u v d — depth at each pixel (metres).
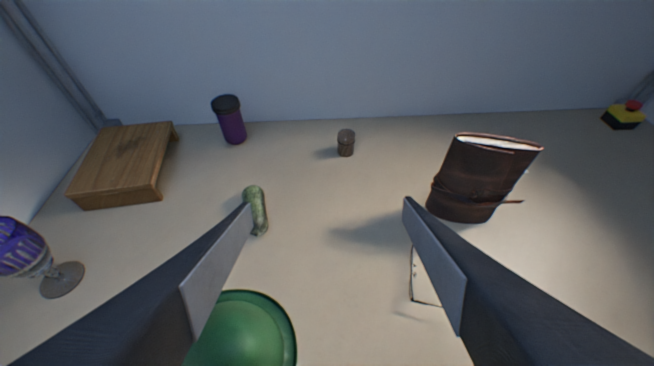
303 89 0.874
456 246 0.105
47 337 0.525
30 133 0.706
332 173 0.794
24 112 0.694
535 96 0.939
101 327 0.074
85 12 0.687
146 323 0.076
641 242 0.643
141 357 0.073
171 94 0.863
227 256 0.130
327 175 0.789
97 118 0.874
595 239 0.650
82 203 0.691
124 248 0.645
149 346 0.076
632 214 0.694
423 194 0.741
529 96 0.937
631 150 0.846
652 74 0.890
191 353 0.414
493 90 0.913
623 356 0.059
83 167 0.719
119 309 0.080
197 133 0.917
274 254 0.632
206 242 0.118
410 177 0.781
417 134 0.904
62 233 0.672
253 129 0.928
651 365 0.056
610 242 0.644
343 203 0.724
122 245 0.650
